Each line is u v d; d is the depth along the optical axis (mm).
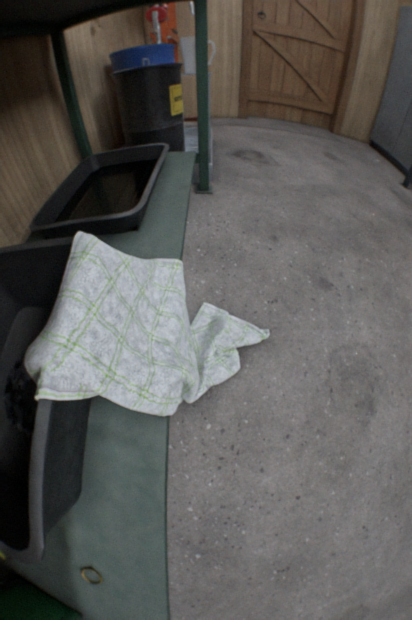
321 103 1518
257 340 556
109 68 712
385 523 279
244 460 422
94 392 218
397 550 210
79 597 105
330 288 653
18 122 359
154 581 153
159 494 237
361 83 1124
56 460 177
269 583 238
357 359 532
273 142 1332
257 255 719
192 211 845
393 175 1270
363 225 836
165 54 625
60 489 170
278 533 320
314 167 1125
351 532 290
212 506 366
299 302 627
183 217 516
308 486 378
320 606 158
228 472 408
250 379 518
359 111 1413
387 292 647
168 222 507
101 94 752
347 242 768
